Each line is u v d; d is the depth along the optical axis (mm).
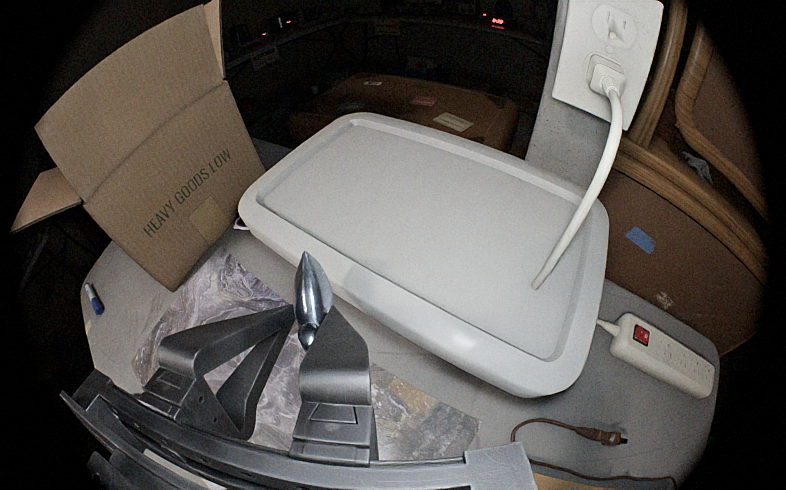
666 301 349
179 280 325
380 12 1861
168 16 1075
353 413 60
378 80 813
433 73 2119
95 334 267
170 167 258
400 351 265
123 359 248
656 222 289
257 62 1454
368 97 729
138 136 199
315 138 284
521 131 1780
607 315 256
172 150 251
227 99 291
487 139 565
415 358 259
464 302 168
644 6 64
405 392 238
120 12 667
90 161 149
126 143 188
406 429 216
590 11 97
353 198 231
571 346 135
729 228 175
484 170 242
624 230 345
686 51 663
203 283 326
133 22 836
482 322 159
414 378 247
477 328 152
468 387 236
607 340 238
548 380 125
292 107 2148
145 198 239
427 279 180
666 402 165
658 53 995
